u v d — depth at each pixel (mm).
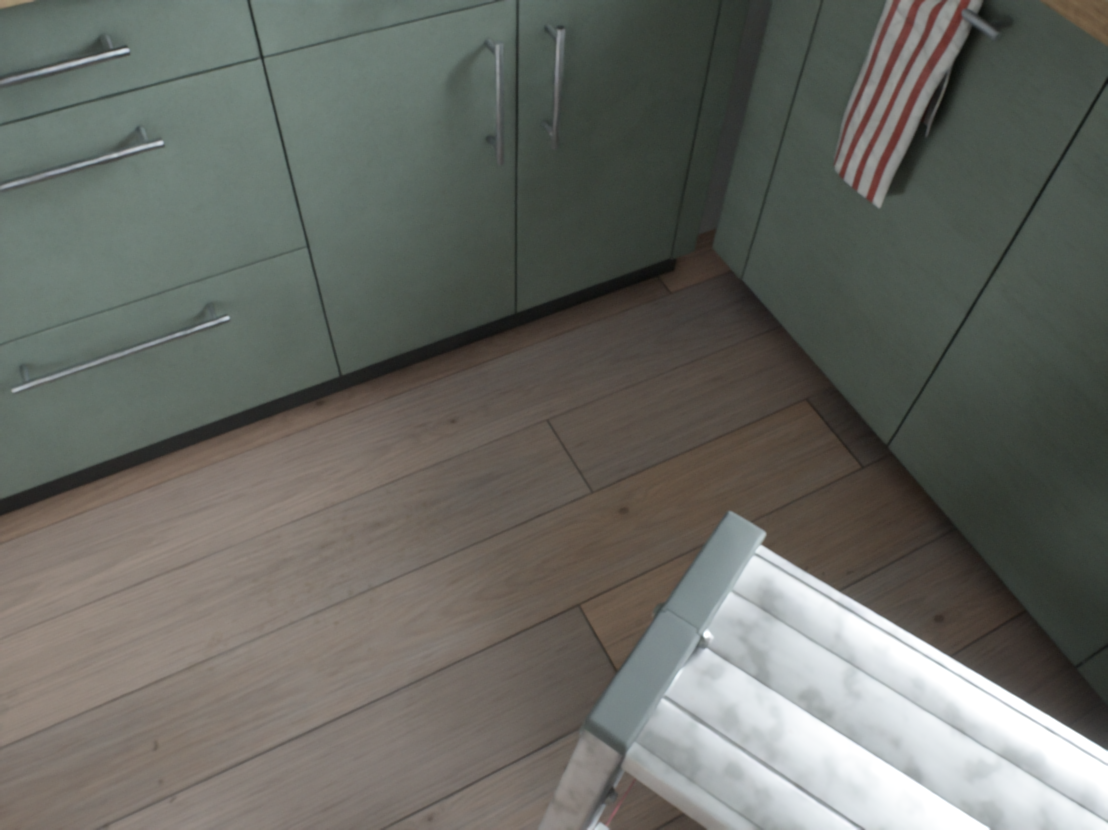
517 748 1308
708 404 1701
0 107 959
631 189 1570
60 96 982
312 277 1369
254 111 1113
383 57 1143
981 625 1451
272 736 1303
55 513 1507
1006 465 1289
